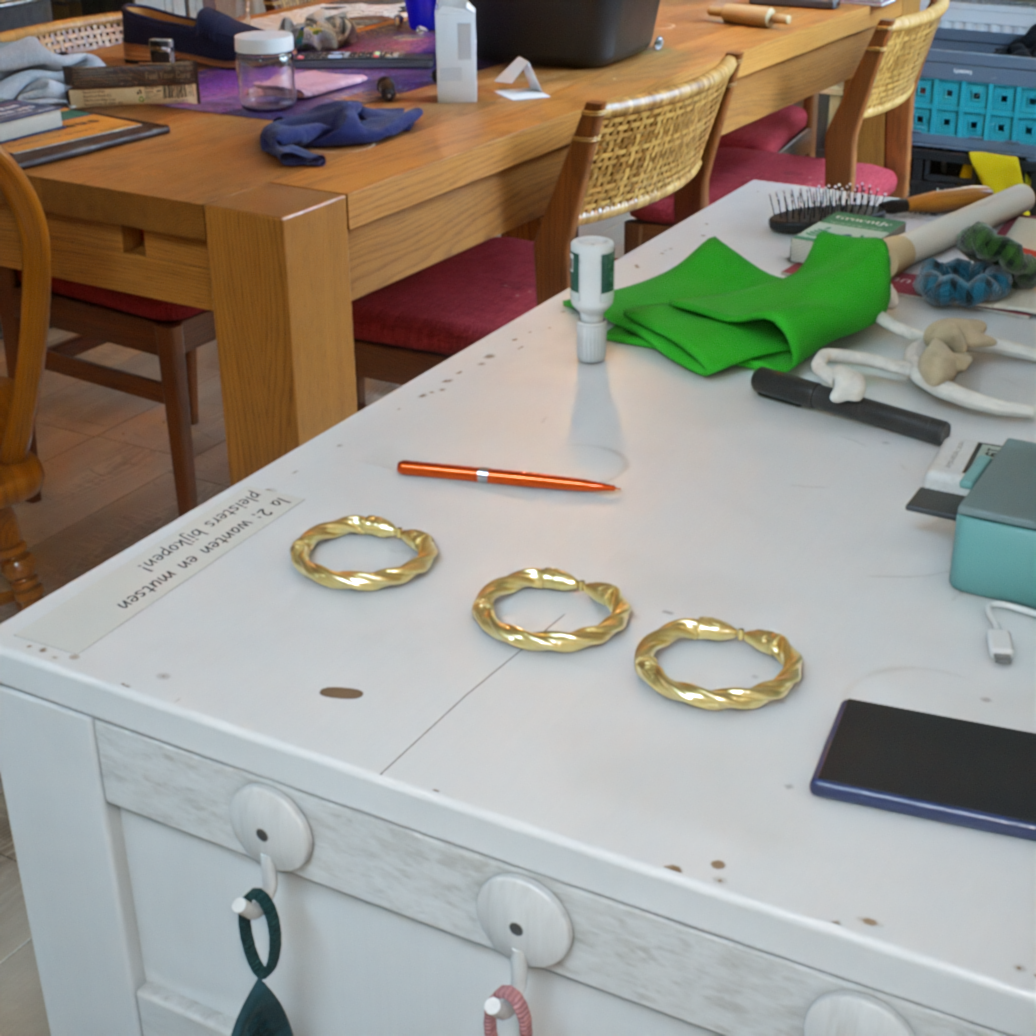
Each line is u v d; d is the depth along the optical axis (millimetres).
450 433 1041
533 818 672
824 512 931
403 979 763
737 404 1081
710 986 652
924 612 825
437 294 2435
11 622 824
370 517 907
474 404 1085
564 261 2173
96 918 854
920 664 779
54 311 2632
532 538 905
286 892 782
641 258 1381
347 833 726
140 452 3070
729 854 649
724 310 1177
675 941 652
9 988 1752
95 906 850
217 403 3290
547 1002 720
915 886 629
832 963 613
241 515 934
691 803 680
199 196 1818
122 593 850
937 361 1054
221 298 1826
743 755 711
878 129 3335
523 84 2378
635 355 1167
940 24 4333
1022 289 1280
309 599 844
